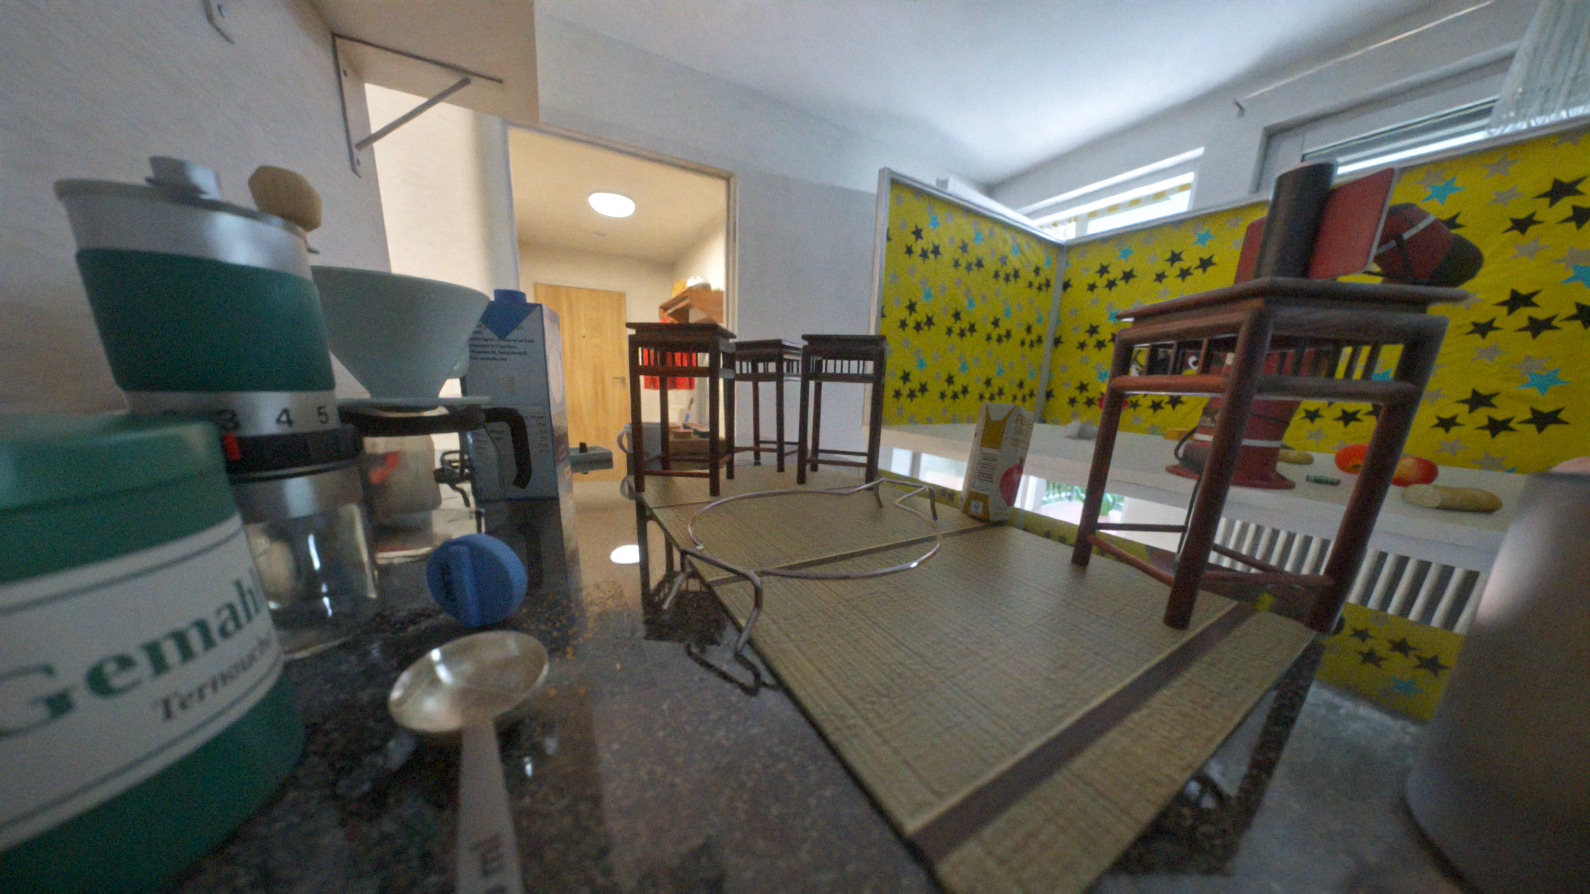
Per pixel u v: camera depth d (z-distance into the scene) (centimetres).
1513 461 115.2
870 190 230.3
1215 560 183.6
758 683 17.0
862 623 21.0
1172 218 175.1
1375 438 18.9
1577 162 103.0
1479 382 118.7
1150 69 164.1
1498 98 115.4
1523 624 9.5
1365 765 13.4
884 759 13.2
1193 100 179.8
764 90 189.2
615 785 12.3
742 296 201.1
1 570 7.0
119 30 22.0
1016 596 24.2
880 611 22.2
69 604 7.6
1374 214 65.4
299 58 40.0
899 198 159.8
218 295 13.8
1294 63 154.4
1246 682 17.0
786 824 11.4
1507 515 64.9
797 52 165.8
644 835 10.9
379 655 17.5
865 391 172.3
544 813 11.4
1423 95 136.2
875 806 12.0
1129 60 160.4
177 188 13.8
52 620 7.5
